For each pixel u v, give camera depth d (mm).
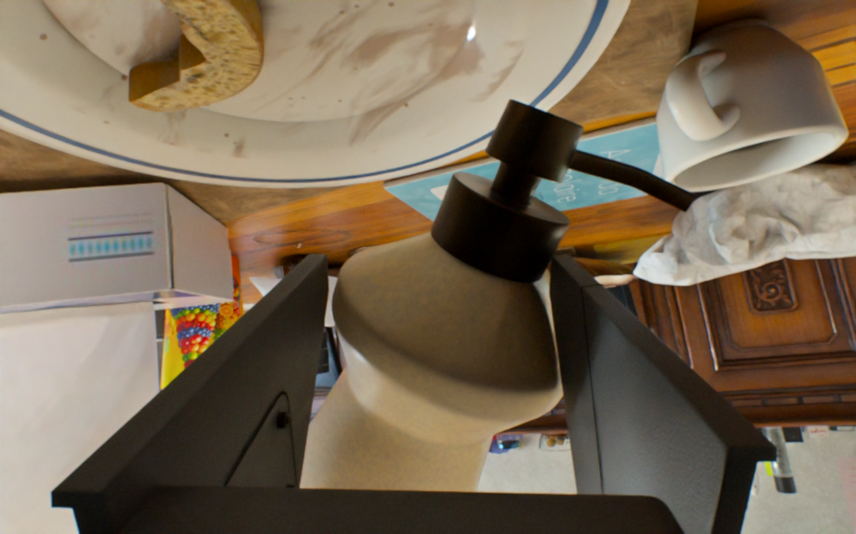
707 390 53
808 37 197
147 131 179
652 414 60
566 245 607
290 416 87
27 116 155
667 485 56
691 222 404
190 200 303
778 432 1325
